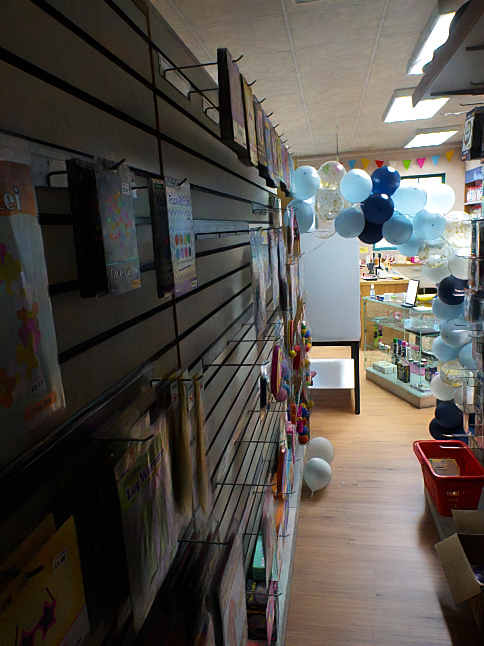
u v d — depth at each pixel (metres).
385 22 3.109
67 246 0.725
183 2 2.662
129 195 0.704
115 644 0.837
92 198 0.643
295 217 2.918
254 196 2.547
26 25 0.640
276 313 3.371
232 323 1.928
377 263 8.426
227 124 1.111
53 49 0.702
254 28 3.070
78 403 0.743
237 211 2.066
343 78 4.258
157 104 1.127
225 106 1.094
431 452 2.924
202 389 1.060
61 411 0.696
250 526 2.160
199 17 2.861
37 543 0.505
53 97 0.699
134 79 0.996
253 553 2.216
